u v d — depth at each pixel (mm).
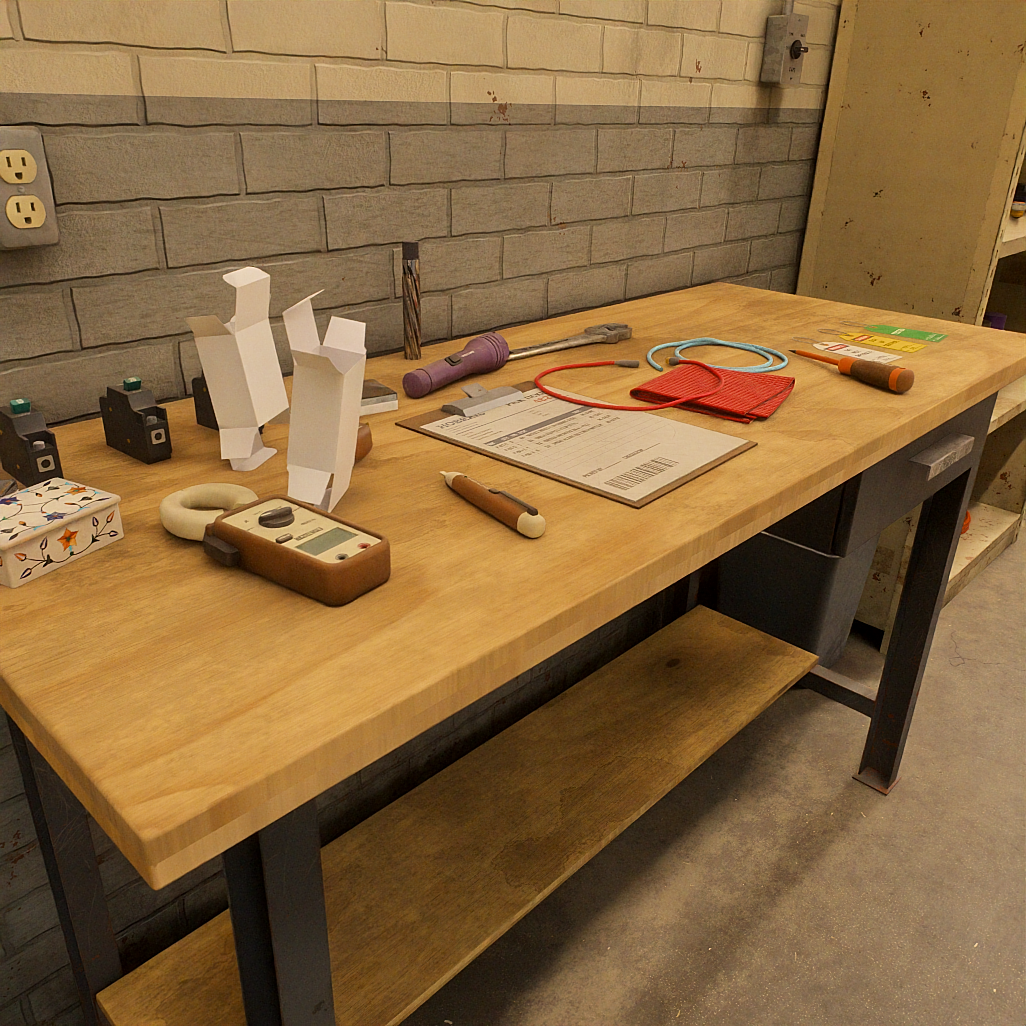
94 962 1094
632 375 1177
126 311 975
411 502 794
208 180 996
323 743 502
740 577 2036
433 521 760
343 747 514
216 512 703
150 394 857
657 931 1433
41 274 902
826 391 1133
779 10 1685
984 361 1285
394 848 1317
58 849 1008
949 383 1179
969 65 1695
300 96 1044
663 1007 1314
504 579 672
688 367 1172
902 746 1717
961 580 2425
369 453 900
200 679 549
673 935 1427
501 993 1328
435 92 1179
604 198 1490
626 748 1532
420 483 834
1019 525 2728
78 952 1142
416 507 785
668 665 1760
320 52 1045
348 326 772
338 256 1149
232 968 1132
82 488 716
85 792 486
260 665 564
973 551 2489
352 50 1074
